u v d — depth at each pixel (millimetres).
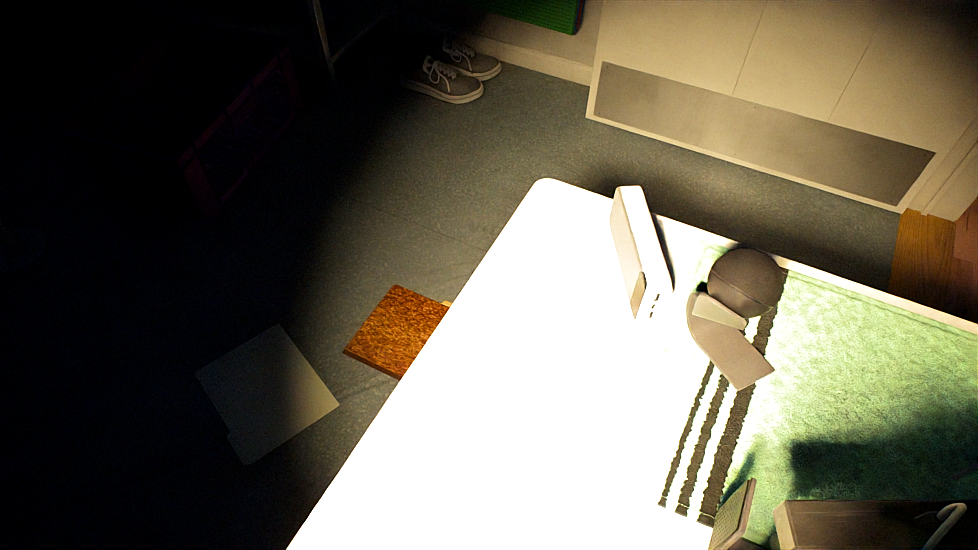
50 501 1334
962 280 1658
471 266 1710
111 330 1598
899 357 641
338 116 2113
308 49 2146
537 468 580
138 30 2456
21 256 1743
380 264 1718
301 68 2286
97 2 2591
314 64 2300
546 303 694
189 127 2079
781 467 573
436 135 2047
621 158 1967
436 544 540
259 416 1438
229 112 1770
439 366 647
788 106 1721
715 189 1878
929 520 372
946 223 1778
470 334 671
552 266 726
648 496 559
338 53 2140
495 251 741
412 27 2384
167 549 1271
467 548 538
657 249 648
